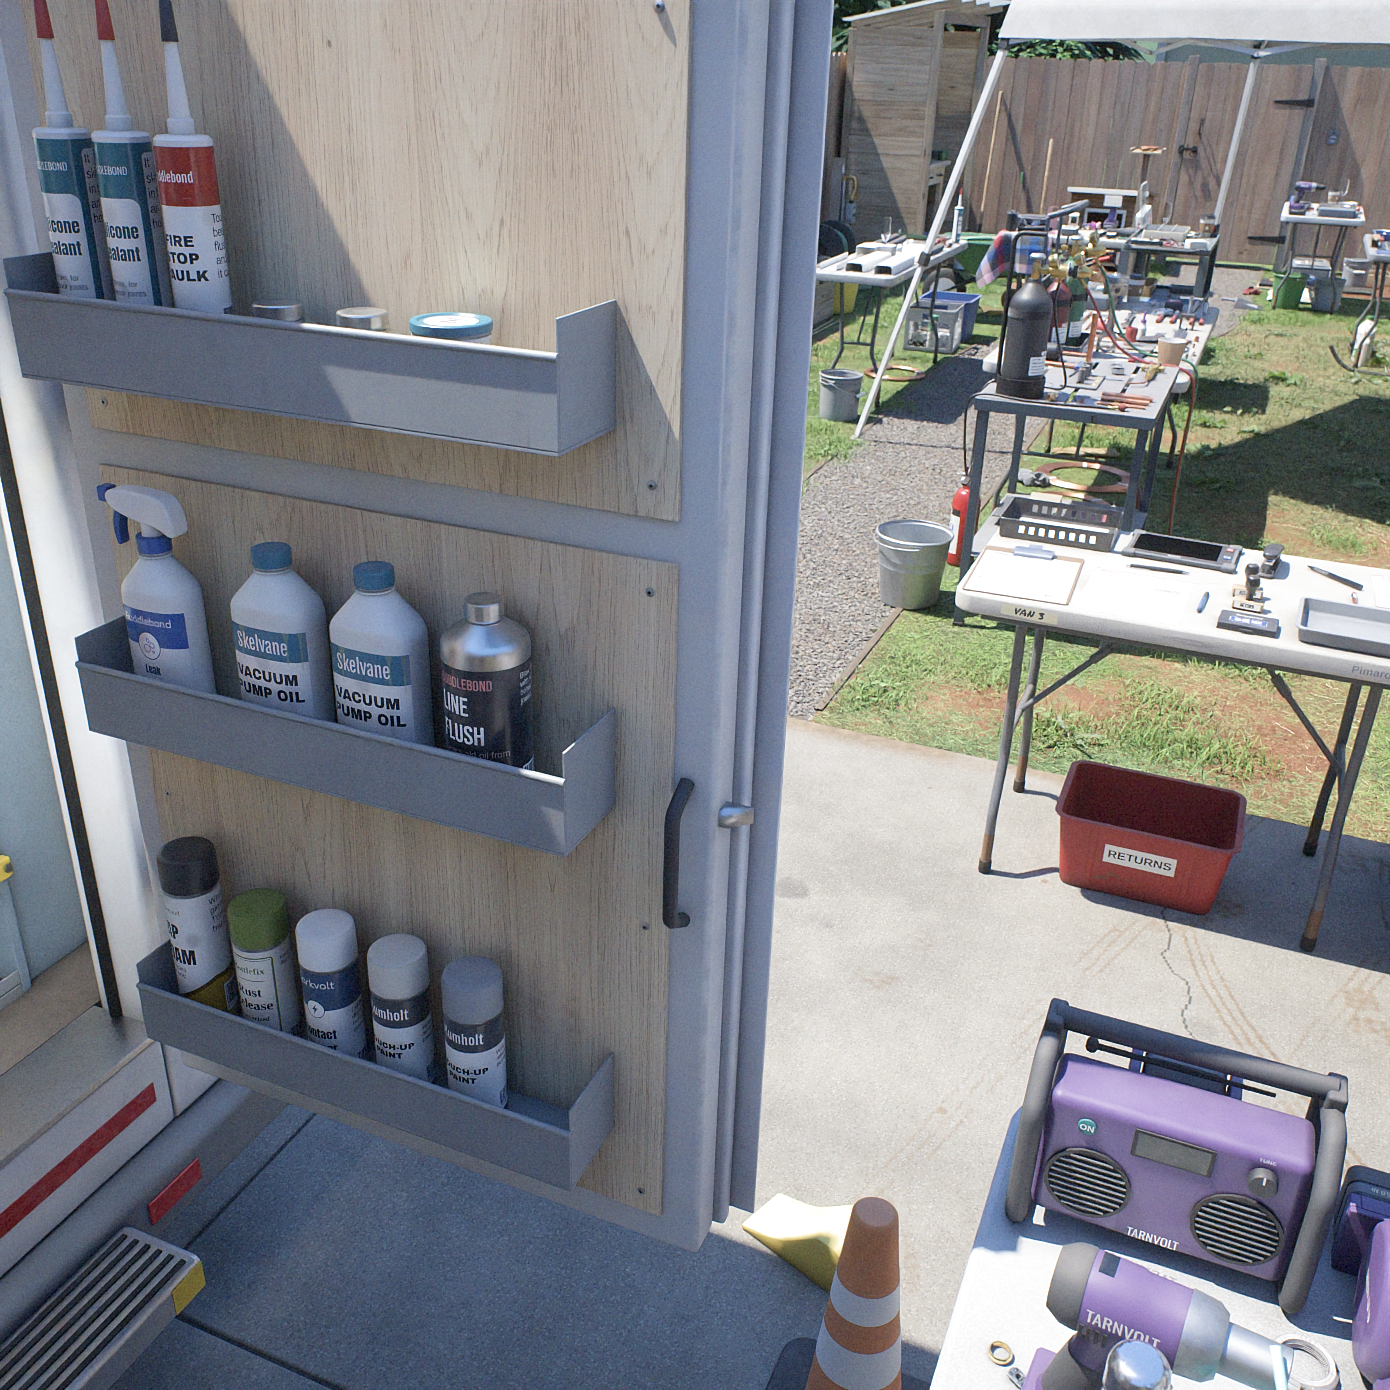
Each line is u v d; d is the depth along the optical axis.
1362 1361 1.157
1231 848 3.080
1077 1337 1.048
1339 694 4.261
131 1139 1.885
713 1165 1.540
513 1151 1.436
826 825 3.455
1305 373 8.603
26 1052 1.842
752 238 1.088
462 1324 2.084
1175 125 12.800
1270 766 3.810
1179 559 3.115
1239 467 6.552
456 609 1.312
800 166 1.096
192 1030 1.584
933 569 4.742
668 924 1.314
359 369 1.120
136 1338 1.690
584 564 1.231
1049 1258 1.308
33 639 1.660
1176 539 3.239
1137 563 3.121
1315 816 3.335
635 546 1.209
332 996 1.501
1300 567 3.124
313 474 1.325
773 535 1.236
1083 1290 1.006
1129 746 3.888
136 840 1.772
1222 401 7.727
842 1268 1.744
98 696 1.416
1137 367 4.893
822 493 6.077
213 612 1.446
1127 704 4.154
